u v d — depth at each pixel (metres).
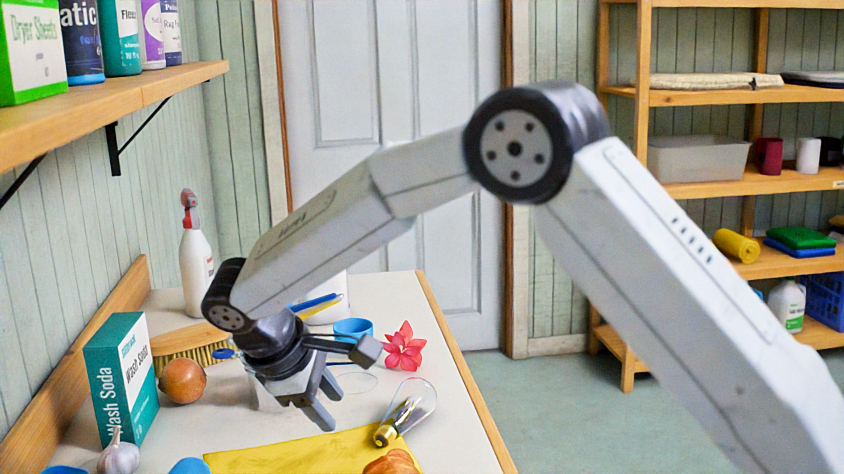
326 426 0.765
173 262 2.028
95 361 0.958
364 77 2.932
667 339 0.410
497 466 0.944
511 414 2.776
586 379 3.023
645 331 0.417
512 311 3.184
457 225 3.154
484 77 2.991
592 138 0.444
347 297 1.440
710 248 0.453
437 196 0.480
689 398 0.411
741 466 0.398
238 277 0.628
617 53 2.933
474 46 2.963
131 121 1.659
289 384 0.705
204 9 2.684
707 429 0.409
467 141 0.458
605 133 0.464
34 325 1.016
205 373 1.150
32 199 1.043
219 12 2.694
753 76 2.684
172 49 1.326
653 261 0.404
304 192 3.028
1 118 0.479
